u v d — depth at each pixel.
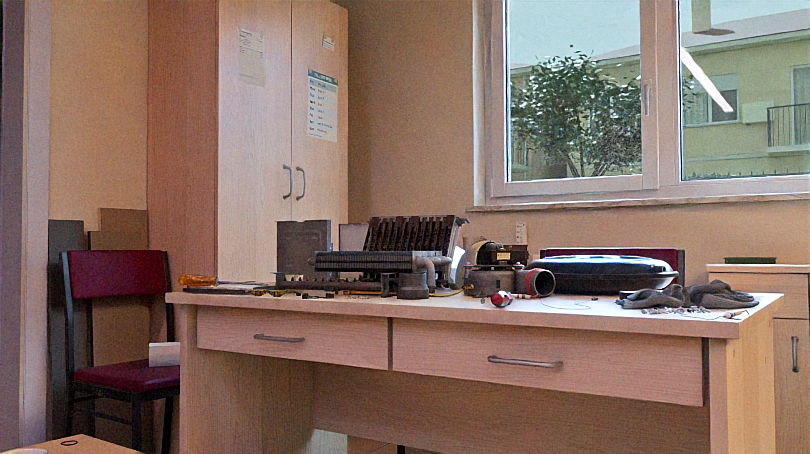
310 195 2.993
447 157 3.221
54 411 2.380
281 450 2.009
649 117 2.822
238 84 2.645
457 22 3.210
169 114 2.705
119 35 2.683
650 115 2.820
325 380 2.102
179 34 2.685
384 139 3.417
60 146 2.470
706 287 1.253
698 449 1.505
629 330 1.092
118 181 2.666
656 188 2.801
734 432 1.087
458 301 1.415
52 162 2.444
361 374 2.025
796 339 2.125
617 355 1.153
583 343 1.186
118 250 2.506
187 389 1.735
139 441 2.079
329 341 1.503
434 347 1.353
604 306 1.281
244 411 1.892
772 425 1.531
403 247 1.856
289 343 1.568
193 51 2.639
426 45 3.299
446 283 1.791
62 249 2.453
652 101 2.817
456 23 3.213
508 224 3.046
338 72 3.180
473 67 3.163
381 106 3.432
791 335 2.148
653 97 2.816
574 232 2.883
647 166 2.822
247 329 1.645
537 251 2.969
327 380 2.097
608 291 1.565
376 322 1.433
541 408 1.710
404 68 3.364
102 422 2.498
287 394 2.035
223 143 2.574
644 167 2.828
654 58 2.817
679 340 1.098
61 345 2.421
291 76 2.906
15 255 2.353
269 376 1.975
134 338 2.638
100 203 2.599
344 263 1.683
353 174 3.516
